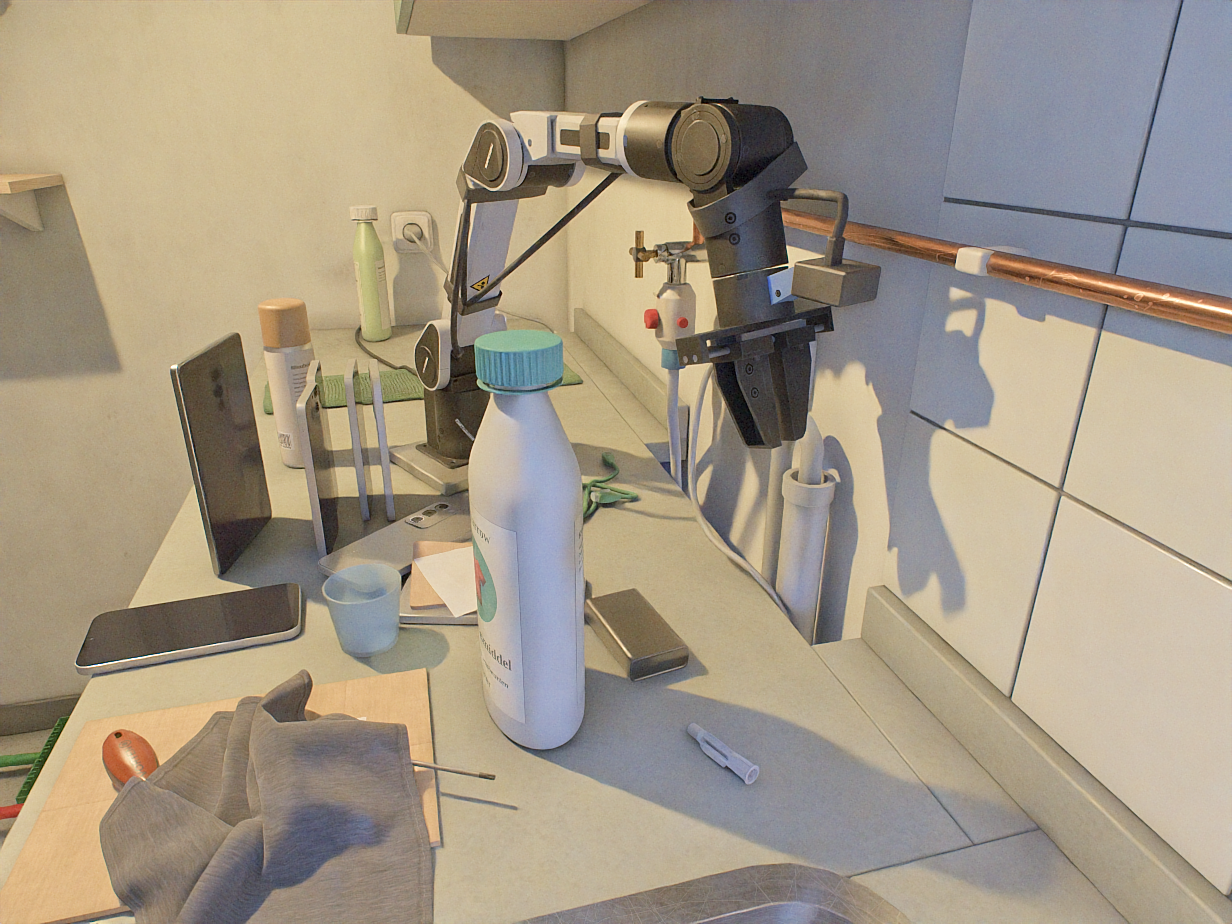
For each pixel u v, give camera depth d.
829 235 0.625
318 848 0.458
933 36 0.538
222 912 0.420
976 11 0.487
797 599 0.731
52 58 1.392
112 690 0.601
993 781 0.521
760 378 0.581
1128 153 0.397
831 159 0.675
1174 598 0.395
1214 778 0.384
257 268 1.602
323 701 0.584
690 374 1.062
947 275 0.536
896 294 0.605
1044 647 0.483
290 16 1.459
